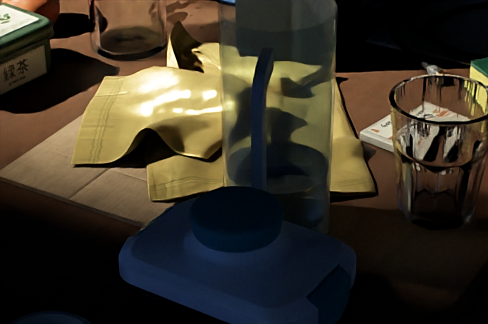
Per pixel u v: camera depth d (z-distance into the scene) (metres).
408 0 1.470
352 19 1.399
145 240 0.887
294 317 0.820
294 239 0.880
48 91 1.303
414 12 1.443
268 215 0.853
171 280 0.854
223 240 0.839
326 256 0.867
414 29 1.405
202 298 0.841
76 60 1.365
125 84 1.293
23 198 1.127
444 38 1.394
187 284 0.848
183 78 1.243
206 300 0.839
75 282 1.018
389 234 1.072
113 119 1.237
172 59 1.315
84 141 1.200
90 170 1.159
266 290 0.833
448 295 0.998
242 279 0.841
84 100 1.286
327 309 0.841
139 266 0.867
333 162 1.169
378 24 1.435
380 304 0.989
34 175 1.153
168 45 1.340
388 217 1.094
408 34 1.404
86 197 1.120
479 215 1.095
